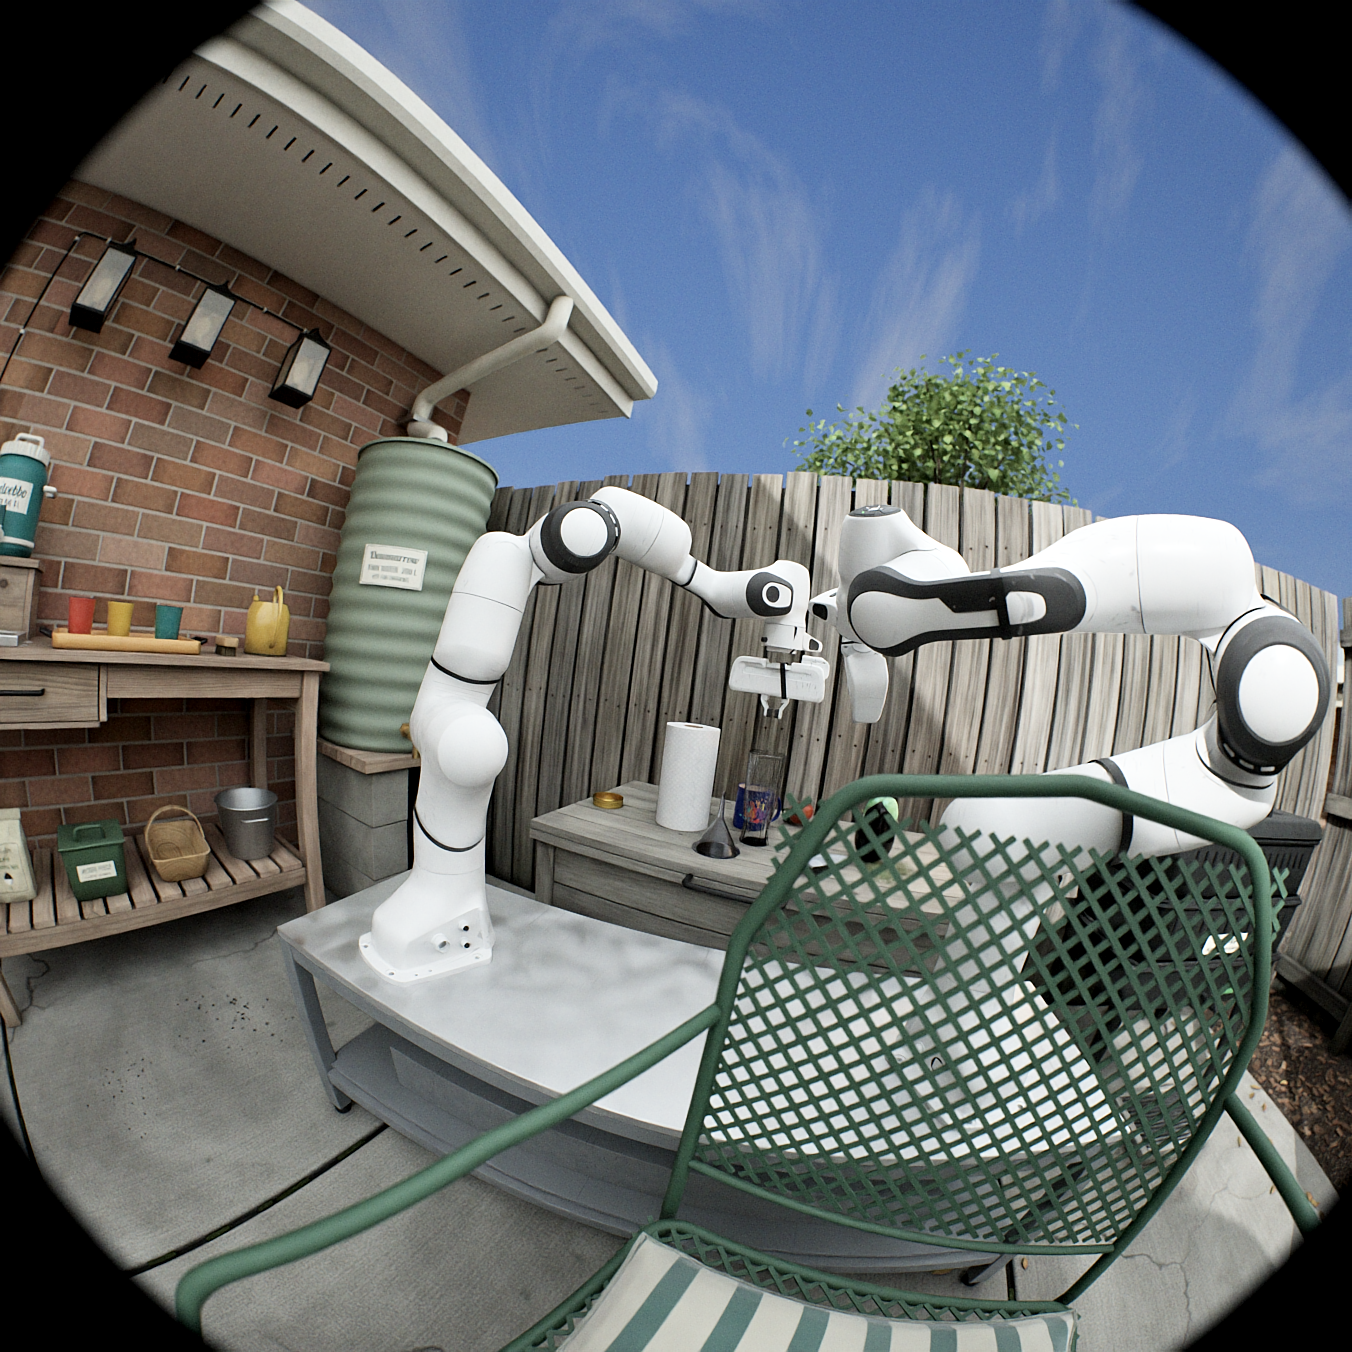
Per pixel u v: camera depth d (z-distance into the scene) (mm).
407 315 1213
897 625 451
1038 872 381
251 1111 389
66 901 334
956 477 3206
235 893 790
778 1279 186
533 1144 478
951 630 415
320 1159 381
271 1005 680
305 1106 475
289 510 1188
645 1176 441
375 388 1367
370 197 625
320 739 1212
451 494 1274
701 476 1483
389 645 1214
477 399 1906
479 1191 458
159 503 724
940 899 266
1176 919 585
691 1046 492
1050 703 1144
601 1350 91
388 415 1469
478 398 1897
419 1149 503
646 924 886
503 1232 388
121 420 505
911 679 1293
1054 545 344
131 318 374
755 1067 461
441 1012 459
